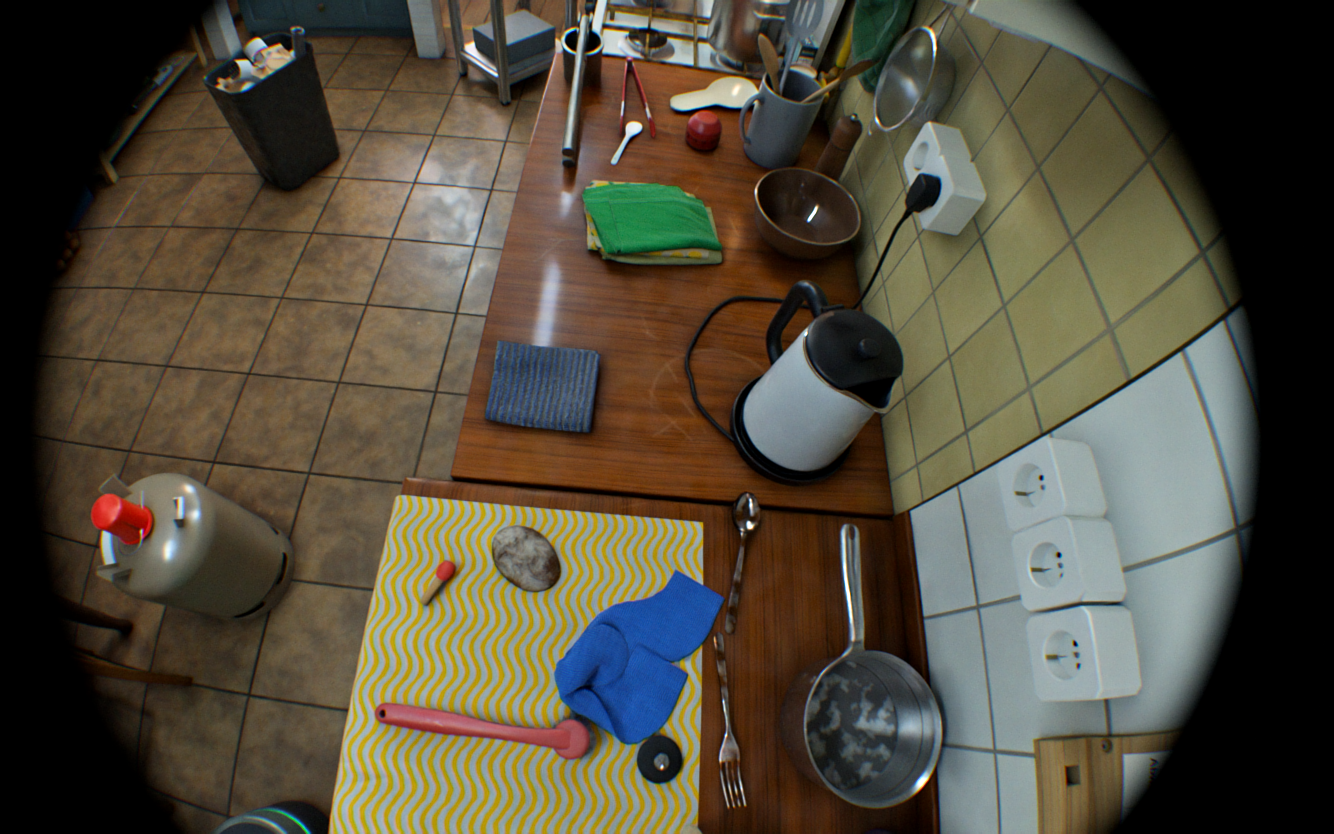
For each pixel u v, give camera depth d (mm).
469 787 556
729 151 1057
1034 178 524
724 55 1218
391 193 2121
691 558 696
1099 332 437
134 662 1291
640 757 583
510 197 2178
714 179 1014
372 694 583
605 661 612
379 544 1535
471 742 576
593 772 578
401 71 2491
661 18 1359
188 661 1323
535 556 650
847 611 602
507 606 644
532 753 579
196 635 1355
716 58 1294
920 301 743
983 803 497
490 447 729
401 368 1786
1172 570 344
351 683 1368
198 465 1558
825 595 696
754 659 652
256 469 1579
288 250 1944
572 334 823
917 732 587
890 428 797
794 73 964
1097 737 374
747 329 867
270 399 1682
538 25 2357
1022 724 470
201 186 2045
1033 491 467
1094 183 442
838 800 591
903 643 680
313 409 1686
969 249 637
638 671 627
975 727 534
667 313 862
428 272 1968
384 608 625
